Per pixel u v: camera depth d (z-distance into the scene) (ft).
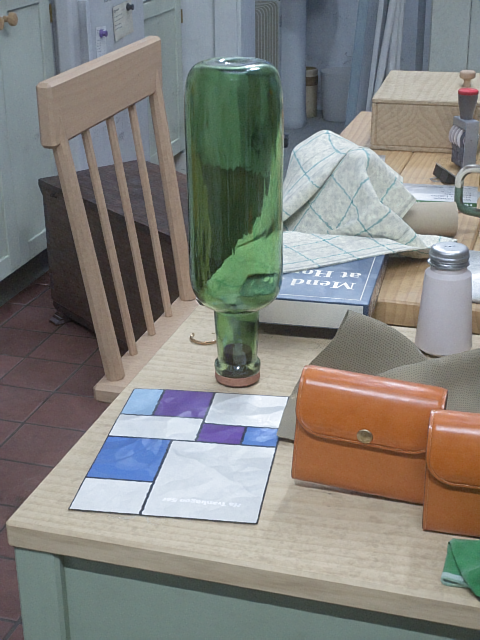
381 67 10.067
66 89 4.980
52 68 10.229
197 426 3.170
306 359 3.595
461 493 2.599
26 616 2.864
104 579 2.781
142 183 5.931
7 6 9.324
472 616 2.449
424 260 4.258
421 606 2.478
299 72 16.277
